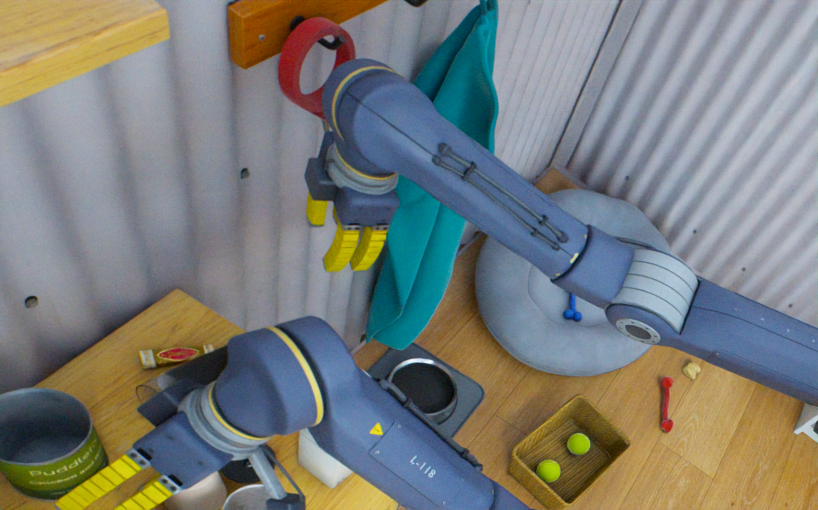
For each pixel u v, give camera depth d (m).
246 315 1.210
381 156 0.676
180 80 0.746
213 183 0.895
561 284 0.824
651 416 2.257
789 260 2.461
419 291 1.562
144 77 0.692
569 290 0.833
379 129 0.657
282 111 0.938
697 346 0.860
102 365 0.851
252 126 0.897
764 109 2.089
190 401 0.572
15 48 0.382
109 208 0.757
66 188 0.705
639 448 2.179
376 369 1.837
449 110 1.140
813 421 2.495
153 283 0.919
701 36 2.002
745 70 2.034
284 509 0.620
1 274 0.692
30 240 0.697
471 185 0.716
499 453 1.924
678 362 2.419
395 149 0.673
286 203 1.095
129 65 0.675
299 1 0.777
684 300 0.851
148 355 0.870
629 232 2.374
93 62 0.417
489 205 0.732
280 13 0.763
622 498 2.070
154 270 0.912
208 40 0.732
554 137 2.298
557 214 0.781
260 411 0.557
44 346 0.819
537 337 1.975
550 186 2.451
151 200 0.822
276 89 0.871
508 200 0.739
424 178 0.702
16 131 0.600
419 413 0.665
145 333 0.891
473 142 0.715
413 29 1.075
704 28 1.981
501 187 0.724
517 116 1.830
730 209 2.390
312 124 0.991
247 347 0.532
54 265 0.737
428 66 1.128
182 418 0.560
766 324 0.861
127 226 0.792
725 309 0.856
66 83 0.622
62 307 0.793
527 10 1.448
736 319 0.853
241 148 0.912
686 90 2.127
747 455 2.406
